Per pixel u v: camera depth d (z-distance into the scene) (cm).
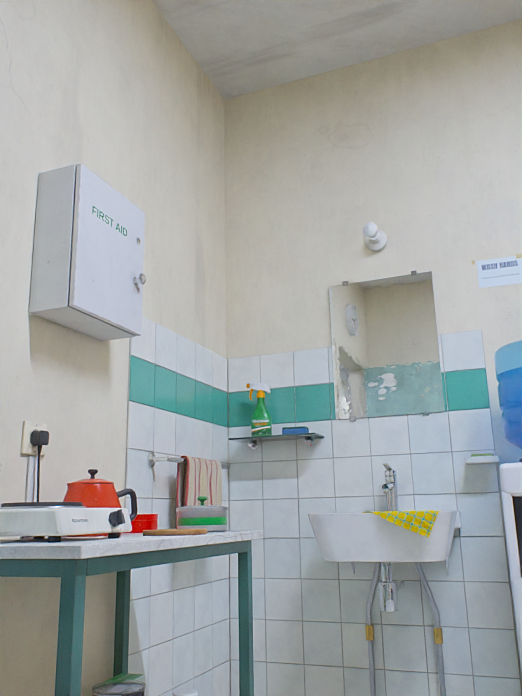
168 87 257.8
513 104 259.0
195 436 243.8
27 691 152.1
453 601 225.4
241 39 274.1
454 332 247.2
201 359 255.8
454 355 244.3
